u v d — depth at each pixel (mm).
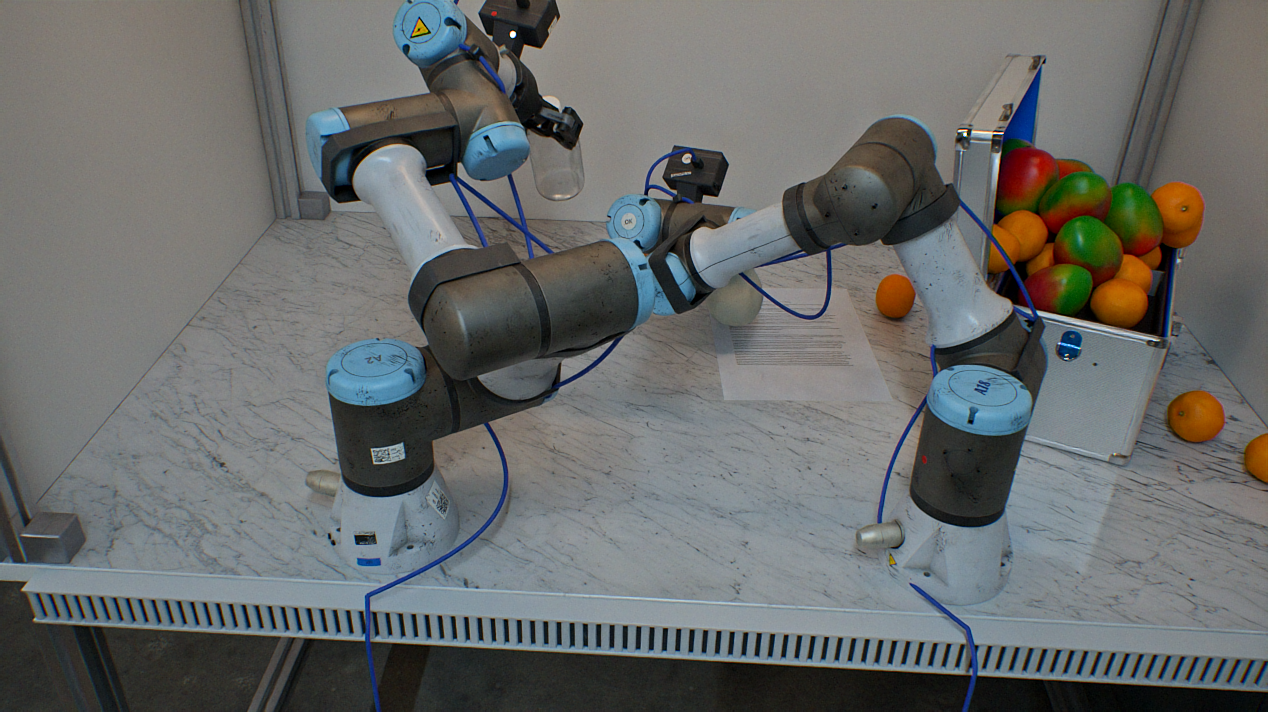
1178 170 1503
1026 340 1022
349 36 1586
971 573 974
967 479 936
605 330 813
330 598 985
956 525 965
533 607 980
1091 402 1161
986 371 960
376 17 1569
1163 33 1483
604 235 1680
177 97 1354
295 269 1556
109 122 1195
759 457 1182
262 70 1587
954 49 1546
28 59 1041
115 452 1166
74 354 1145
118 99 1211
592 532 1067
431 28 902
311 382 1295
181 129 1368
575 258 799
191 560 1021
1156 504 1124
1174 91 1522
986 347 1003
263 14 1536
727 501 1114
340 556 1023
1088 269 1166
